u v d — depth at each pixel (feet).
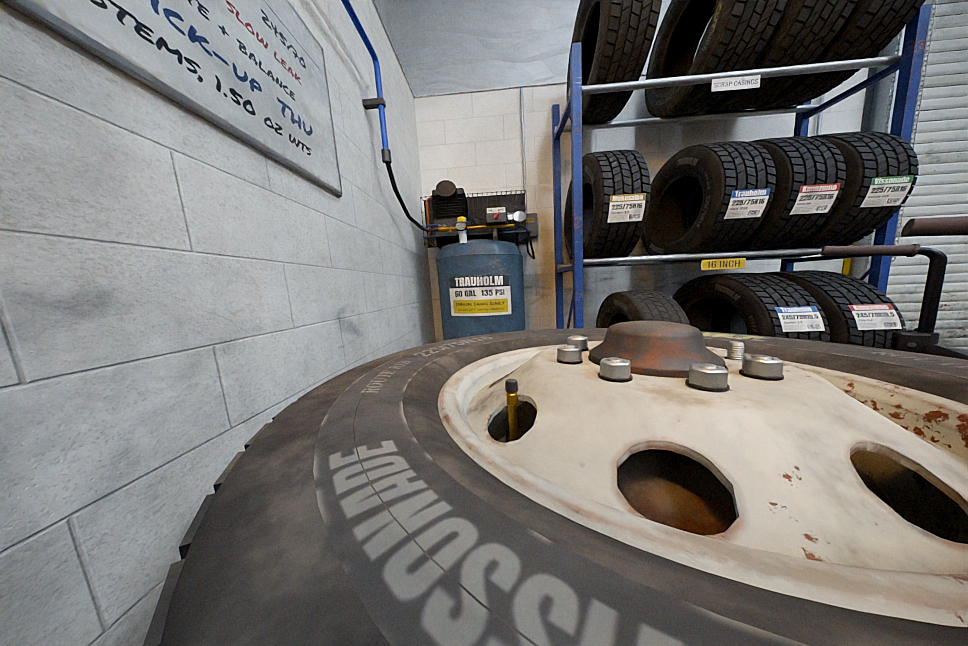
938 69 5.589
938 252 2.165
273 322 2.089
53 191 1.070
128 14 1.287
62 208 1.090
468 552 0.345
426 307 6.711
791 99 4.906
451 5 6.619
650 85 4.406
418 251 6.273
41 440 1.010
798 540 0.464
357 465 0.524
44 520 1.006
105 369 1.184
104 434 1.170
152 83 1.371
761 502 0.507
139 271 1.316
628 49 4.091
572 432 0.706
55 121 1.085
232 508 0.456
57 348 1.058
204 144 1.652
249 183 1.947
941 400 0.802
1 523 0.921
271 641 0.275
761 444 0.571
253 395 1.885
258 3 2.049
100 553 1.140
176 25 1.487
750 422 0.600
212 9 1.693
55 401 1.046
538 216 6.820
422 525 0.385
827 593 0.333
